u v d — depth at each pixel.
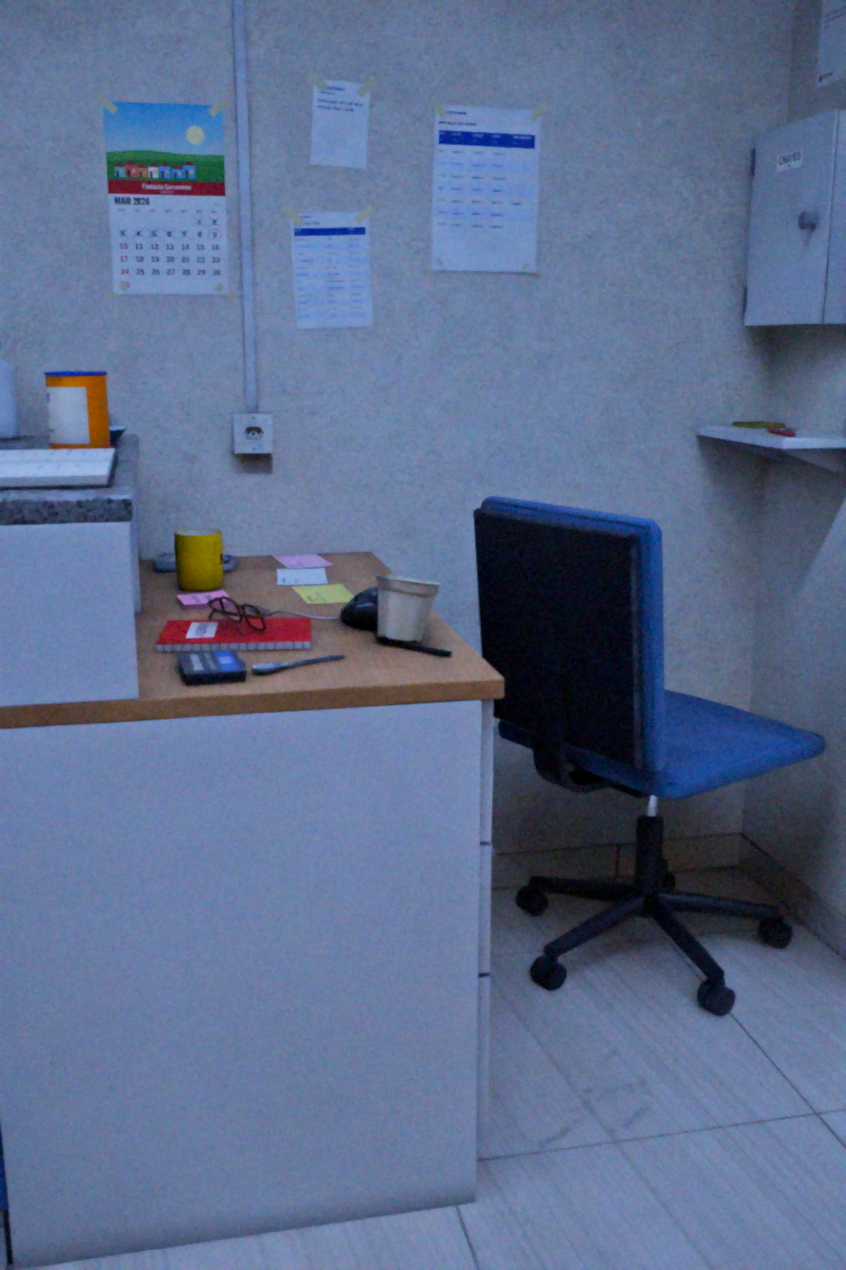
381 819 1.575
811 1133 1.892
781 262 2.361
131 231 2.270
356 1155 1.682
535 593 2.166
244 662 1.589
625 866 2.790
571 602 2.096
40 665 1.441
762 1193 1.760
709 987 2.231
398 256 2.381
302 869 1.568
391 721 1.547
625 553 1.967
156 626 1.846
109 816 1.500
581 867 2.767
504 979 2.348
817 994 2.294
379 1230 1.687
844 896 2.415
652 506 2.608
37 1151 1.583
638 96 2.404
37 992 1.533
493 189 2.387
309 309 2.368
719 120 2.447
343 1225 1.697
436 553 2.534
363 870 1.586
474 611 2.580
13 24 2.154
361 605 1.807
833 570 2.394
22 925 1.509
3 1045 1.540
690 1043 2.134
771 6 2.417
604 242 2.457
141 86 2.219
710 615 2.695
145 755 1.492
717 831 2.825
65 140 2.214
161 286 2.303
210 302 2.329
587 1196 1.754
